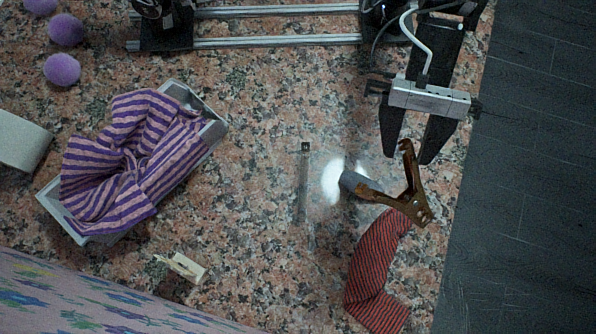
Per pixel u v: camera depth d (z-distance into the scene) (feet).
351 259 3.069
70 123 3.365
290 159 3.318
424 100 1.656
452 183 3.289
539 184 5.881
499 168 5.935
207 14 3.604
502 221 5.724
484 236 5.662
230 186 3.247
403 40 3.539
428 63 1.593
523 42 6.515
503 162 5.961
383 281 3.010
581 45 6.521
